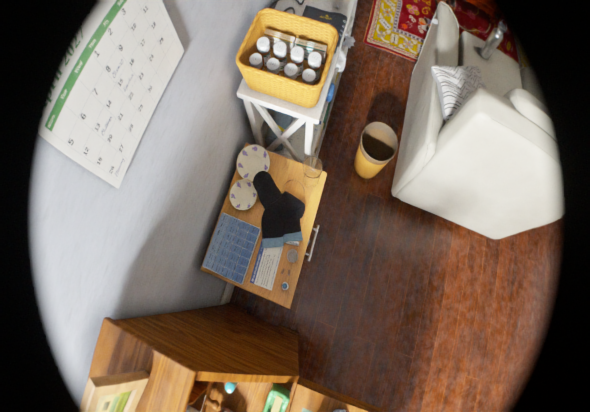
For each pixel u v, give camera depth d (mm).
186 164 664
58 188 316
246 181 942
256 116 952
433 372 1339
